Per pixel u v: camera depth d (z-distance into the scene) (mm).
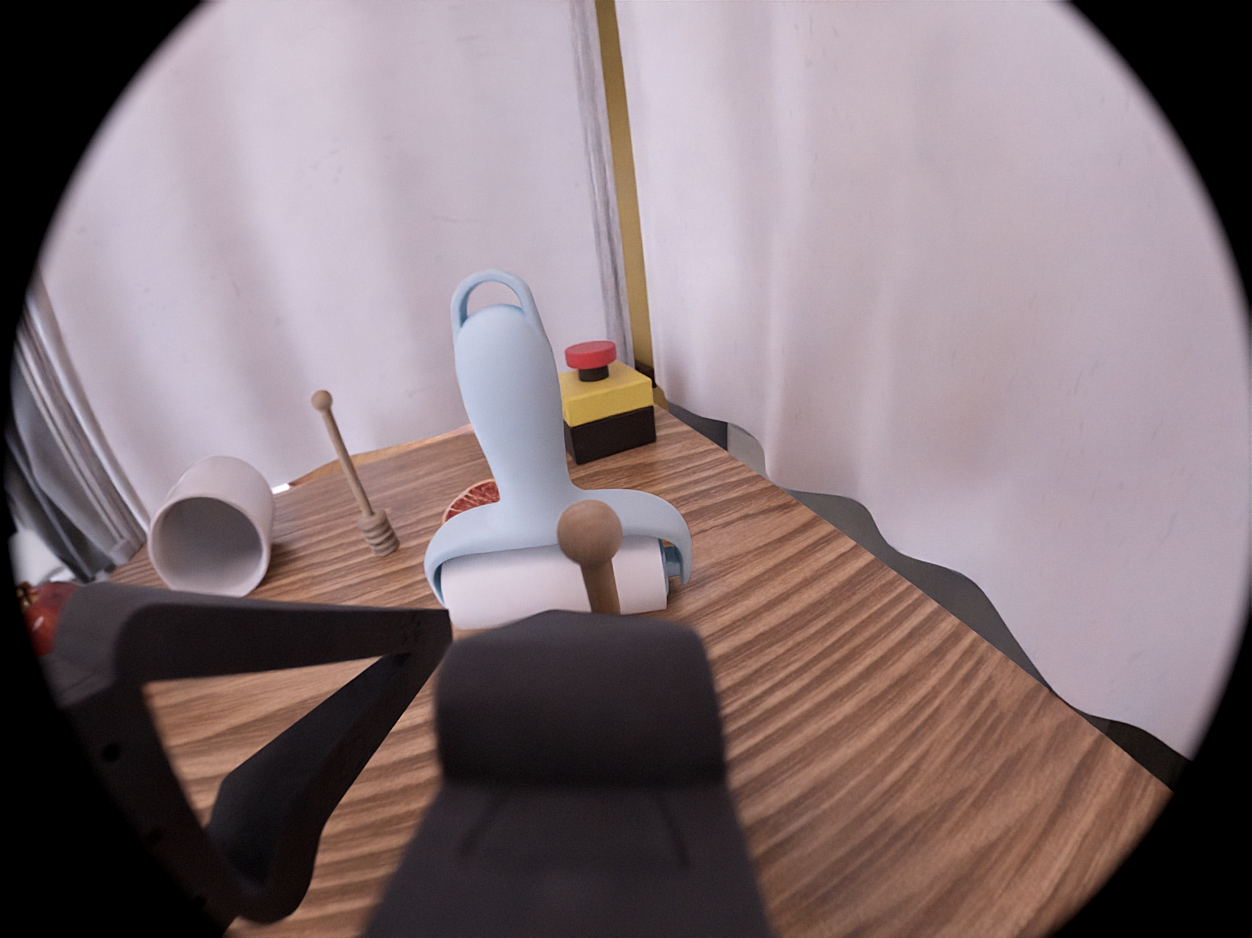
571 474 300
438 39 238
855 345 196
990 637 239
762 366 281
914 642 146
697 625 175
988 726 106
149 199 178
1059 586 111
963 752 101
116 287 192
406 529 257
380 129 253
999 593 147
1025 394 124
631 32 251
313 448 355
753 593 187
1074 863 55
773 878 83
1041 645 117
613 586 81
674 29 204
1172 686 67
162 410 255
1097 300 86
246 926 56
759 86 180
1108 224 74
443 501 284
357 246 290
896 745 111
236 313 263
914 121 121
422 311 341
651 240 354
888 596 171
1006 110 82
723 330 311
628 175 488
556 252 384
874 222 161
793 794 105
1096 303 87
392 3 202
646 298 560
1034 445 125
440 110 273
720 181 251
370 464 353
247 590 200
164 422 259
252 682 145
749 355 297
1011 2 60
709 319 314
